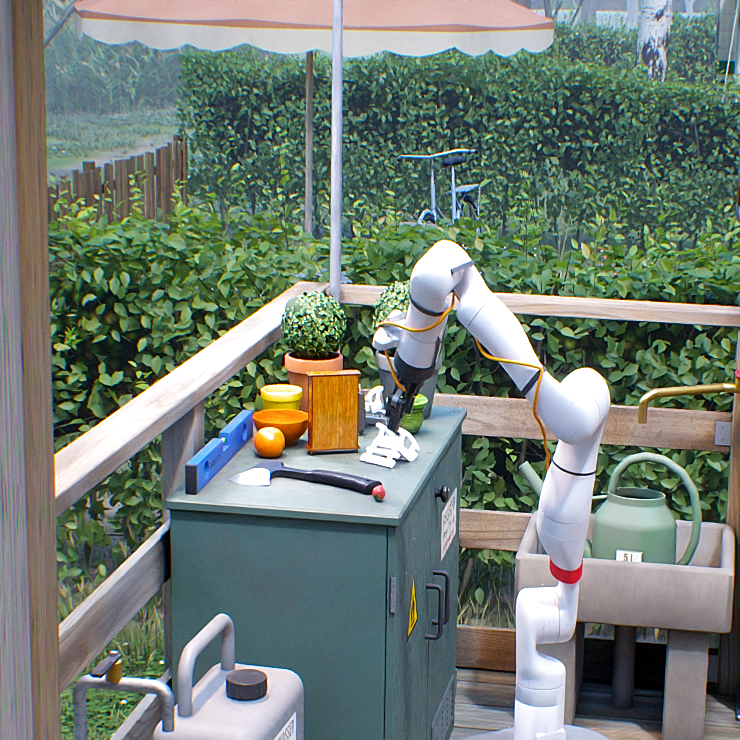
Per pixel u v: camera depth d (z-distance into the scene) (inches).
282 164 257.86
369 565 133.81
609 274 255.19
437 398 183.82
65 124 1020.28
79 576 267.34
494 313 120.15
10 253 9.60
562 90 585.44
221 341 155.67
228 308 247.32
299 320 157.58
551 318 251.58
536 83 585.86
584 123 596.15
